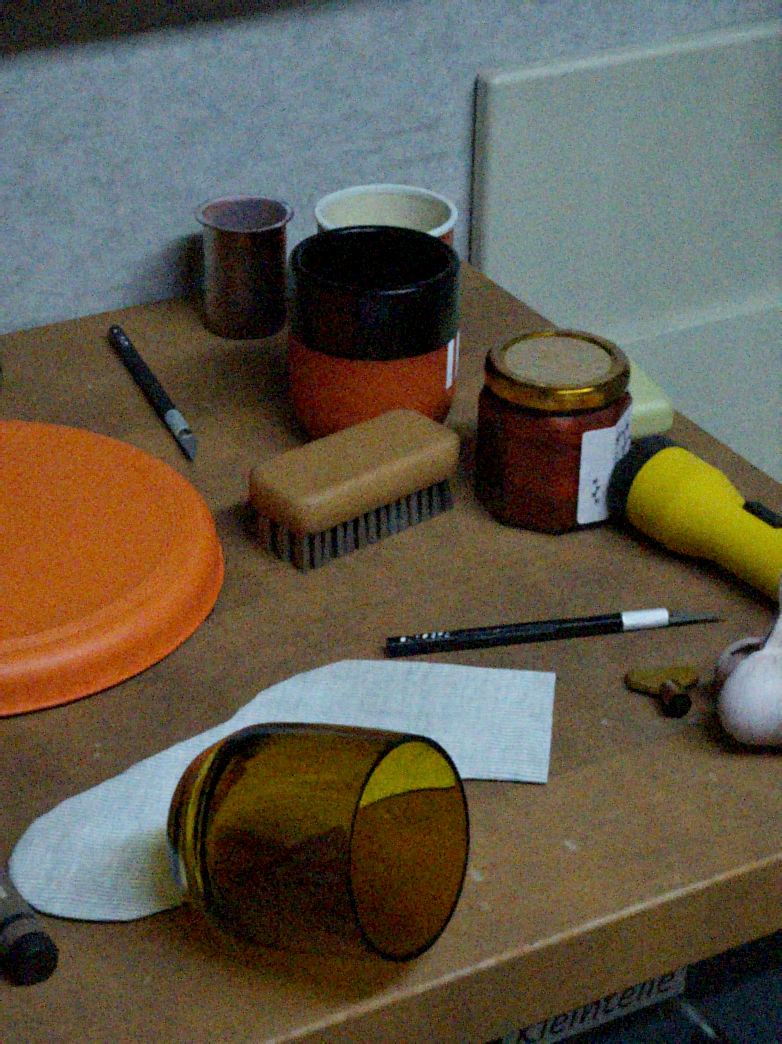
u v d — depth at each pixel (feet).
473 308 4.224
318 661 3.230
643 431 3.764
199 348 4.067
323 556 3.443
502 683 3.170
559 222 4.550
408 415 3.594
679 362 4.812
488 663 3.232
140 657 3.181
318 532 3.403
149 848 2.850
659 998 3.019
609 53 4.447
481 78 4.350
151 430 3.804
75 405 3.876
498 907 2.782
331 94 4.240
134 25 3.983
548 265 4.585
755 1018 3.148
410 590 3.393
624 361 3.486
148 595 3.220
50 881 2.793
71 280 4.149
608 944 2.788
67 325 4.138
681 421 3.859
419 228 4.127
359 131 4.306
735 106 4.637
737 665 3.021
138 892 2.778
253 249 4.008
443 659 3.239
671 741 3.079
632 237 4.659
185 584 3.261
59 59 3.942
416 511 3.543
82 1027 2.592
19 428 3.632
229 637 3.279
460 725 3.084
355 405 3.638
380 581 3.413
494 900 2.793
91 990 2.645
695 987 3.049
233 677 3.193
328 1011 2.621
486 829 2.912
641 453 3.473
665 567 3.459
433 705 3.122
